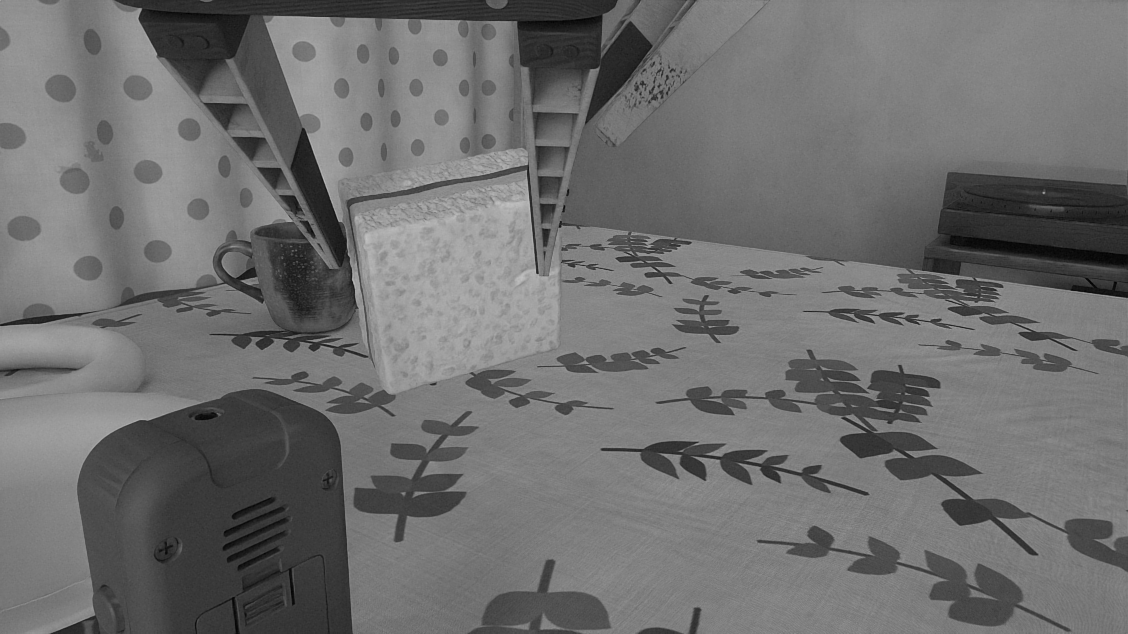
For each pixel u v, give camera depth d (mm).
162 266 764
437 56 1026
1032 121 1903
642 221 2520
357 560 353
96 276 695
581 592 335
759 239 2329
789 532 383
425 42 1010
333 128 885
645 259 950
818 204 2216
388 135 984
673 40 321
